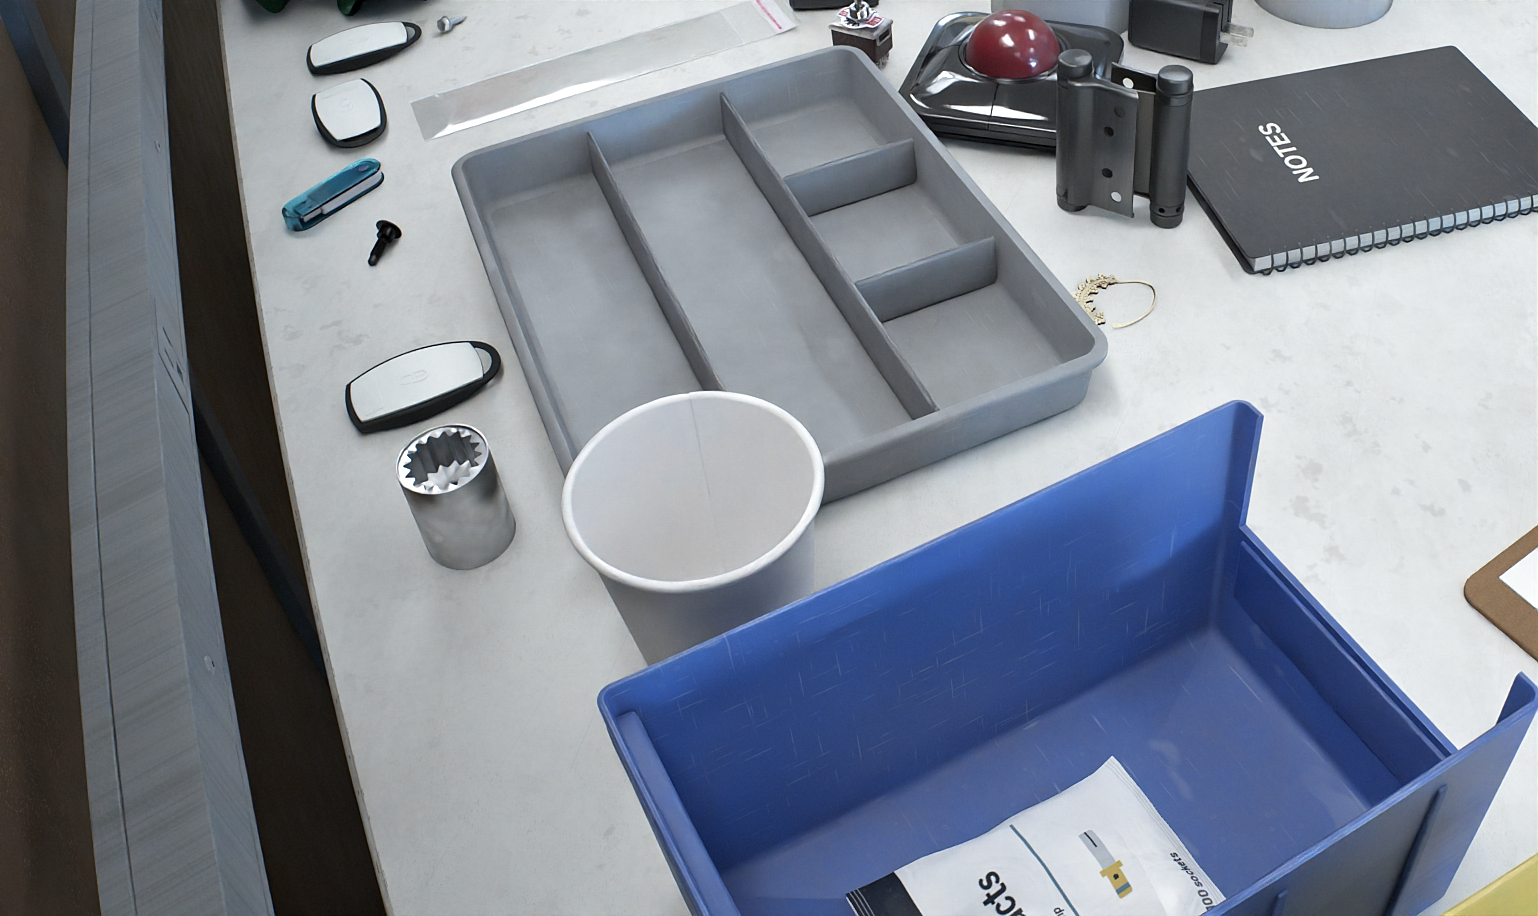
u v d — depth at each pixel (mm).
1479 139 832
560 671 564
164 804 337
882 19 882
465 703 550
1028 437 668
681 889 442
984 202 742
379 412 657
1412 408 684
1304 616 517
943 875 495
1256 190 791
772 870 498
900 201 794
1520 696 425
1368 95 864
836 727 484
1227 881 498
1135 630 554
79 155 554
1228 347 715
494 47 919
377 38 910
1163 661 571
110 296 487
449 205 792
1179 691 560
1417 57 898
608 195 778
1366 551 619
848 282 699
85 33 630
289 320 717
